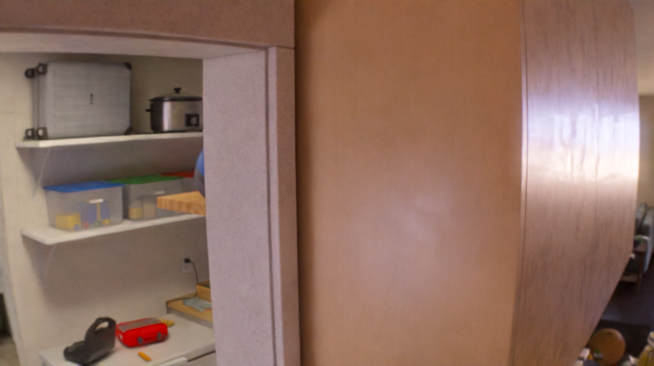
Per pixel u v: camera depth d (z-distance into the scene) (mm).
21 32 442
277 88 719
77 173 2613
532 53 601
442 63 624
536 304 685
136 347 2519
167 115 2728
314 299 780
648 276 6132
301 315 799
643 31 2278
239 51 717
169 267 3142
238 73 750
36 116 2256
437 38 623
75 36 500
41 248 2456
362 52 688
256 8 675
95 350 2244
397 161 675
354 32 692
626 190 1560
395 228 687
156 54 698
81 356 2268
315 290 777
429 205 655
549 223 701
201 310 2965
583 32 877
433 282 661
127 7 522
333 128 729
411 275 679
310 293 783
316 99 741
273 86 719
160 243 3081
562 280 810
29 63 2323
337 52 712
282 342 761
